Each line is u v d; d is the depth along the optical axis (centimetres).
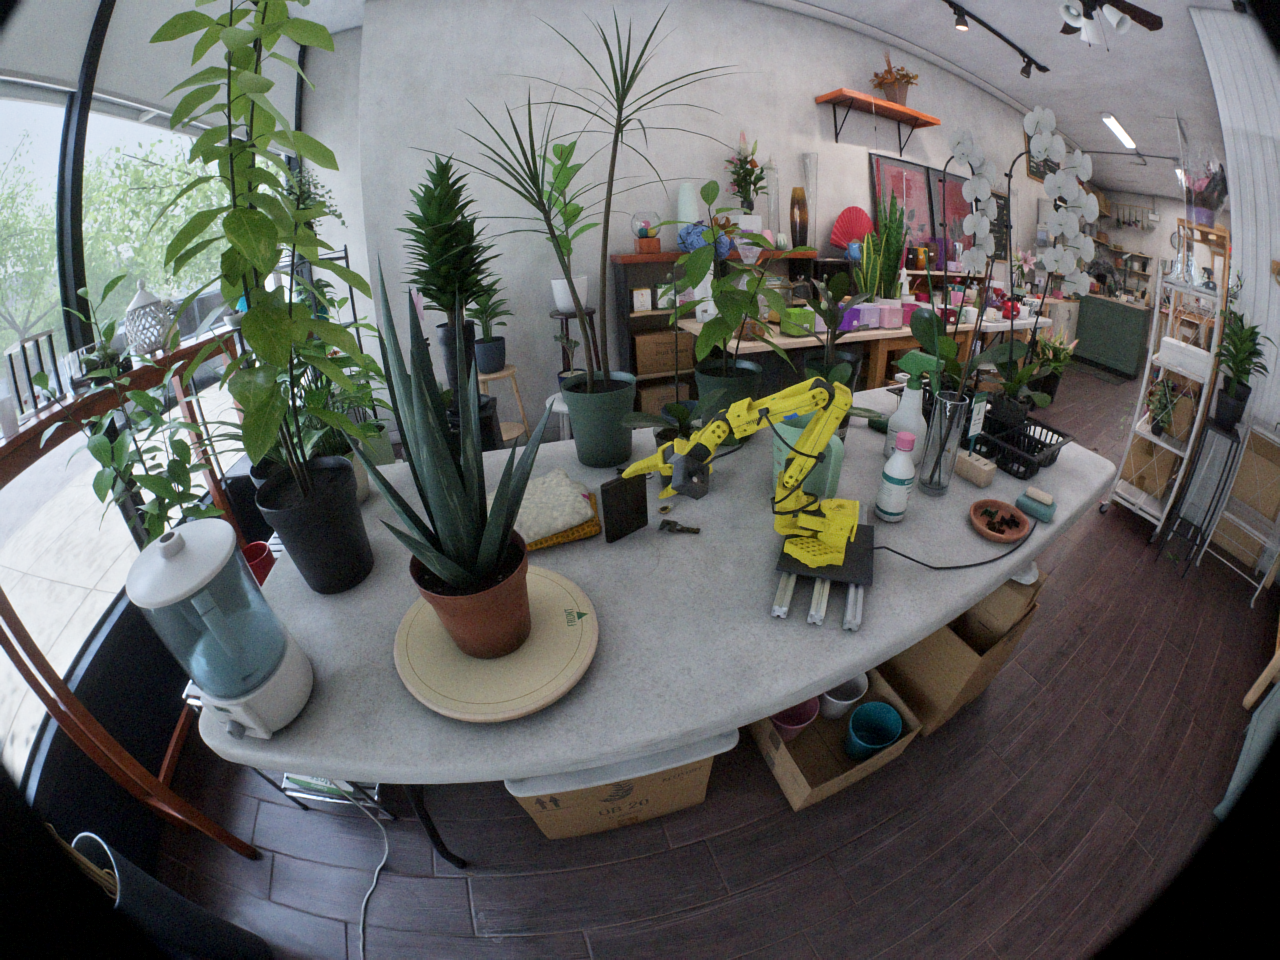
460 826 66.9
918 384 77.2
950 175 294.5
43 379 20.9
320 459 61.2
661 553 64.6
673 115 233.5
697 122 238.2
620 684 42.6
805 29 229.7
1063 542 130.8
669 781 65.2
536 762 33.3
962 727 76.7
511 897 50.2
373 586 56.5
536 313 252.1
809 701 90.6
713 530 69.1
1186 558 81.0
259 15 35.5
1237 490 64.8
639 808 67.7
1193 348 89.3
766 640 46.8
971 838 44.6
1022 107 282.2
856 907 39.6
